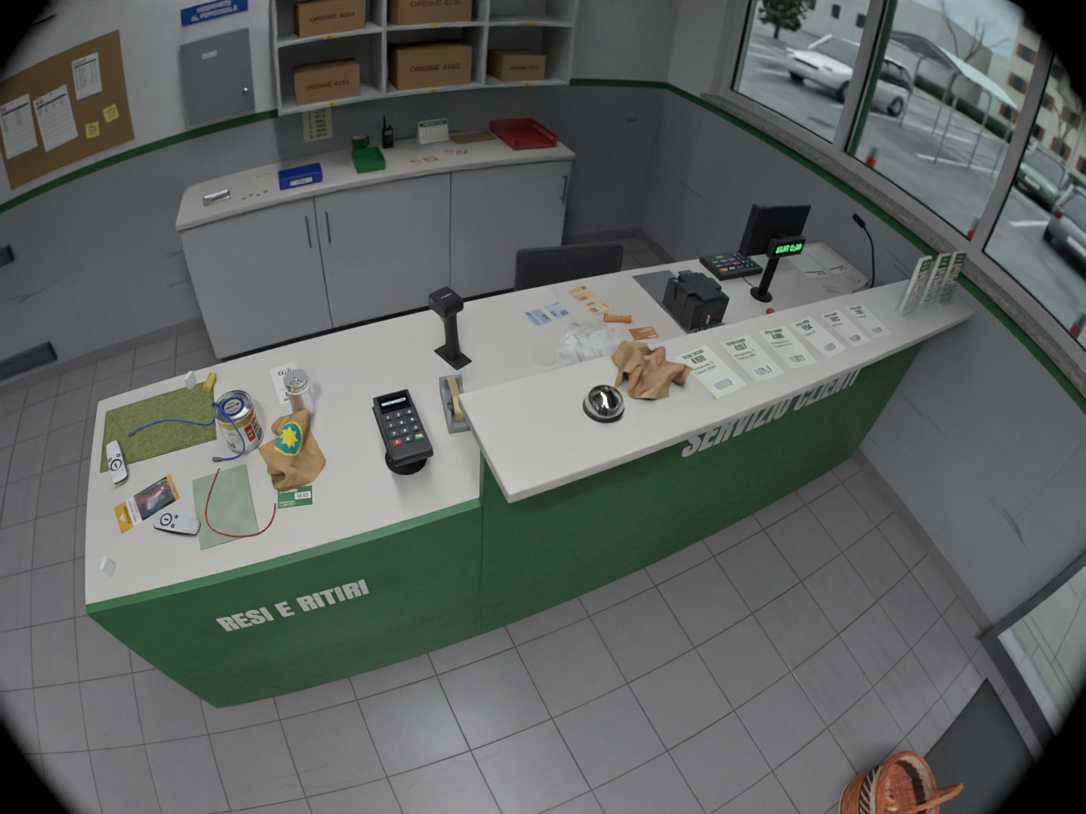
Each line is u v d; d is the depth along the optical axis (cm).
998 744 142.2
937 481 211.0
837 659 184.1
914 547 223.1
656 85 310.9
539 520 138.9
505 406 112.2
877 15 171.0
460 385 142.3
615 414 110.1
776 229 174.7
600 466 104.9
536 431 108.3
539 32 258.1
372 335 158.8
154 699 146.7
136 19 156.9
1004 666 165.6
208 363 269.8
